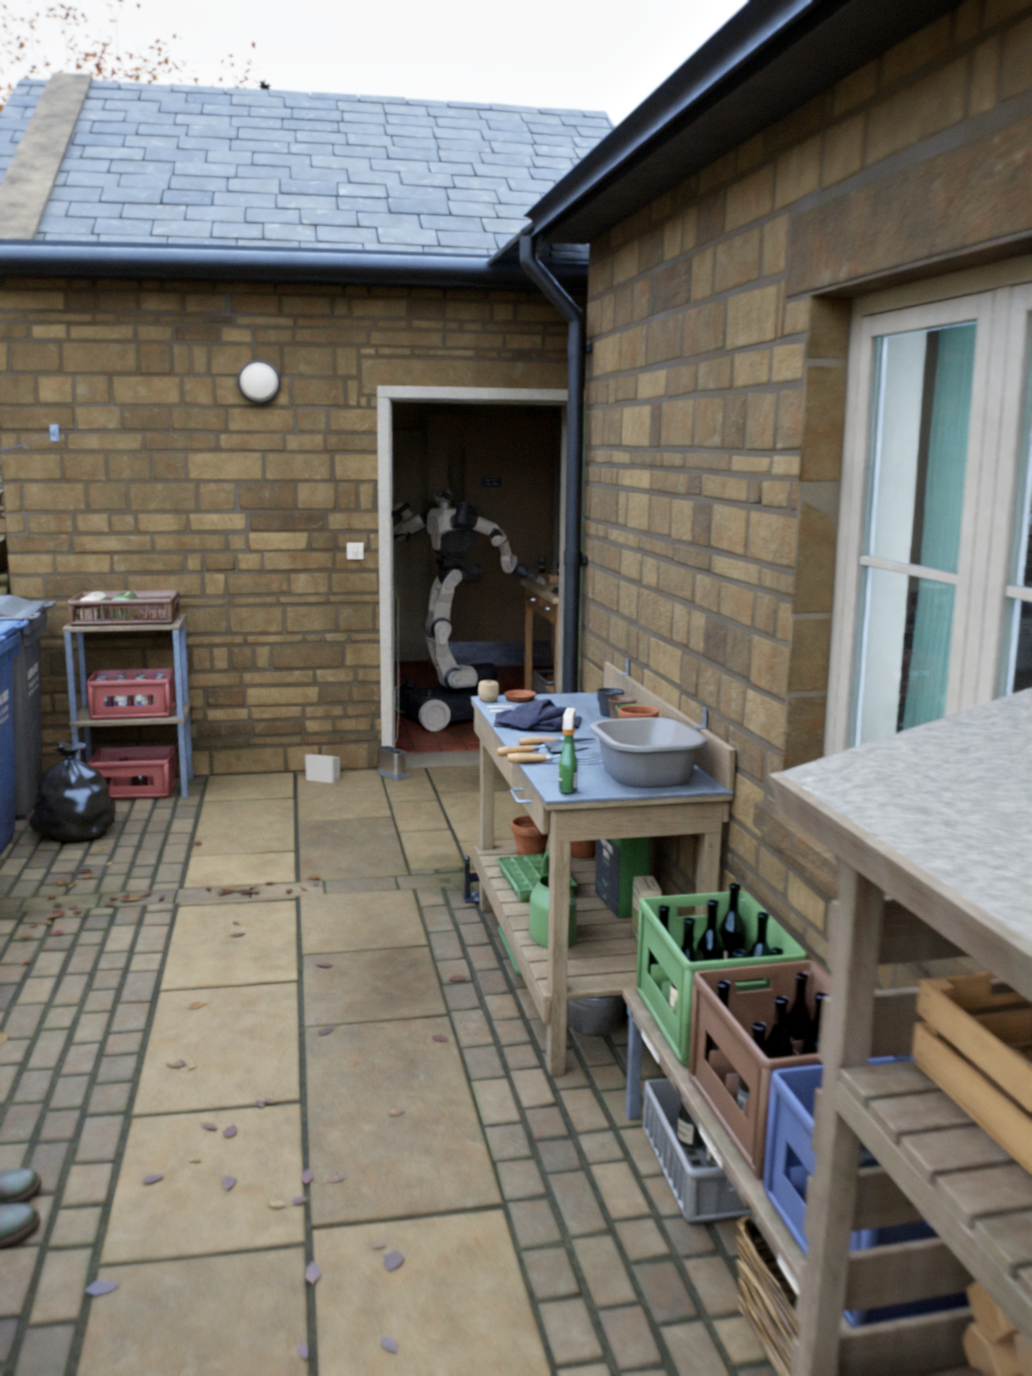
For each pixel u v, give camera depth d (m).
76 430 5.673
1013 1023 1.518
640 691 3.934
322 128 6.819
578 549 4.689
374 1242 2.561
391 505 6.115
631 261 3.958
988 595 2.150
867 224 2.339
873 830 1.272
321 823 5.428
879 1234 1.780
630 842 3.693
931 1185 1.288
